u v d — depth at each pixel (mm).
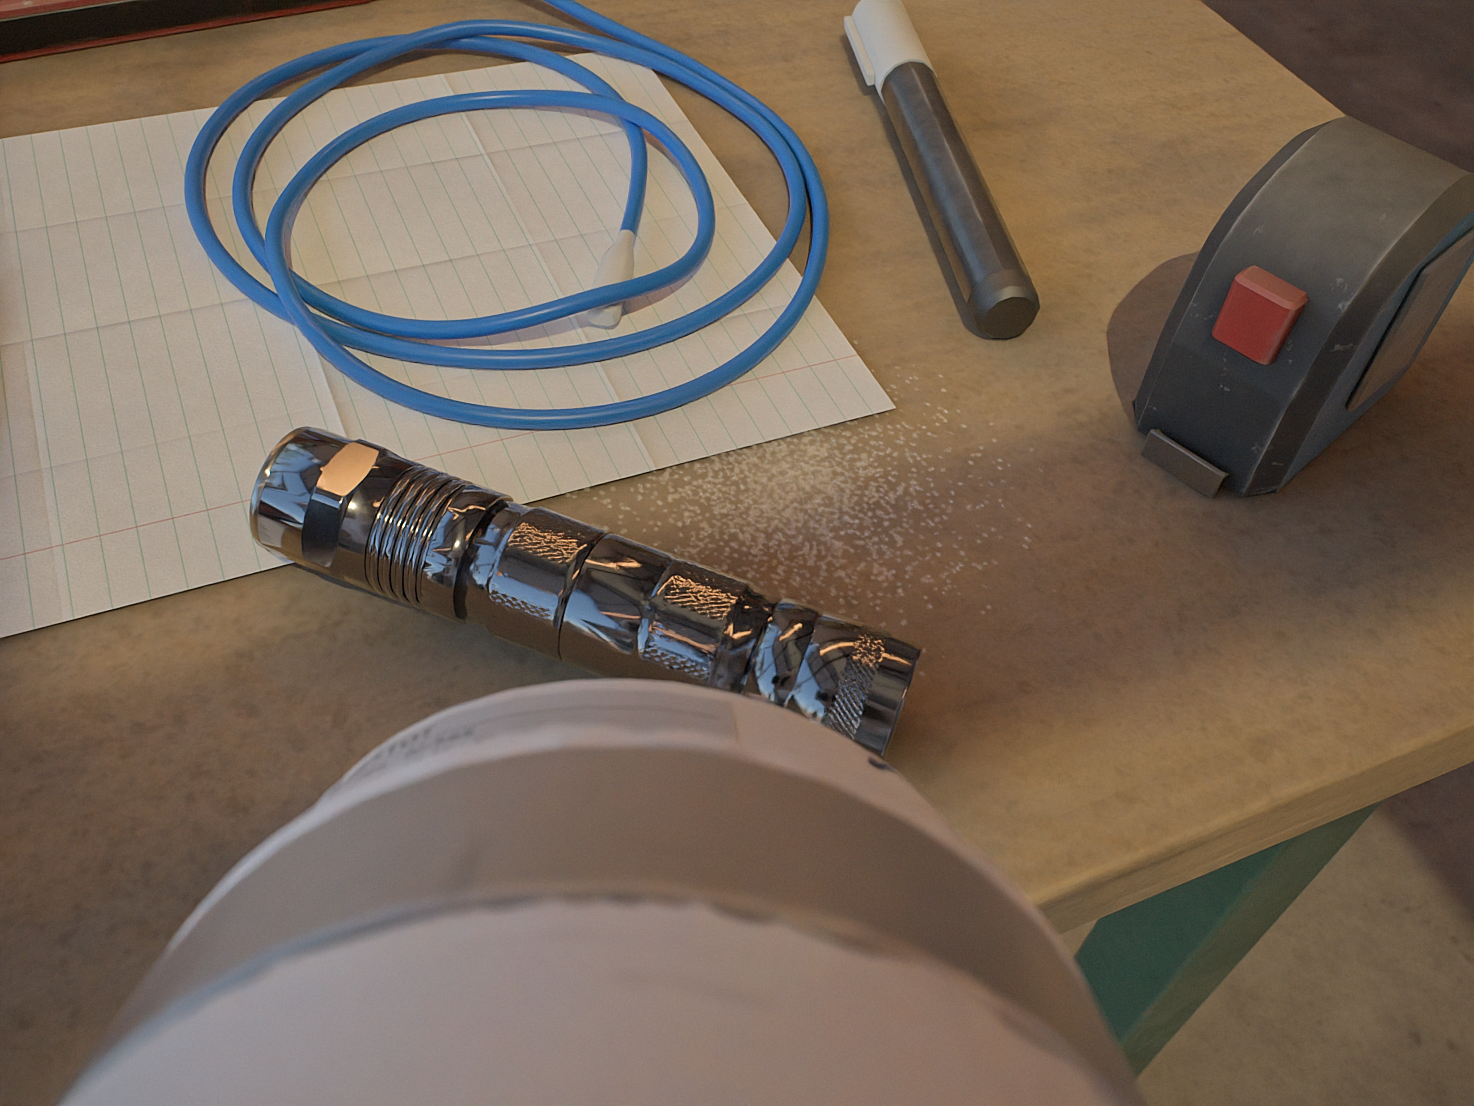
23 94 360
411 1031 57
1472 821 1212
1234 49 432
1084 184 372
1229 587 277
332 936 69
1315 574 281
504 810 79
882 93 382
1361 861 1175
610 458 285
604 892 69
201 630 249
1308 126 403
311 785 229
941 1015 65
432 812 80
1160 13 444
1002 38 424
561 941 63
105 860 217
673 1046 56
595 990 59
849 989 64
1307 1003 1084
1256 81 419
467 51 393
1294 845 416
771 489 285
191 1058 61
